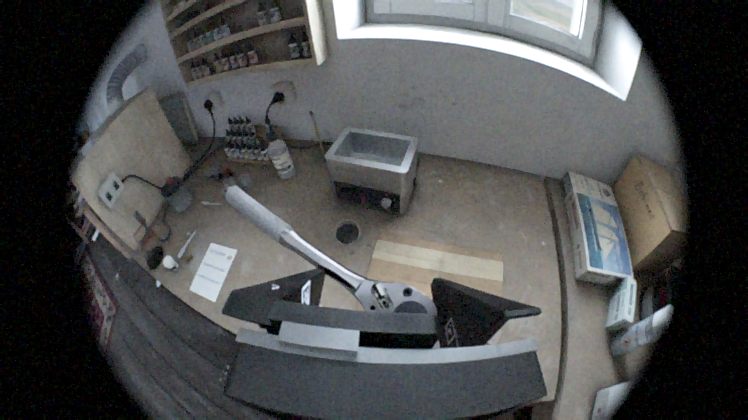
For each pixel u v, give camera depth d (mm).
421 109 619
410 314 69
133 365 820
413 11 561
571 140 528
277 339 57
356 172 517
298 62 507
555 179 646
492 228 555
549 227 542
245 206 181
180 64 541
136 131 490
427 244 536
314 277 131
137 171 534
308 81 625
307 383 51
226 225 604
